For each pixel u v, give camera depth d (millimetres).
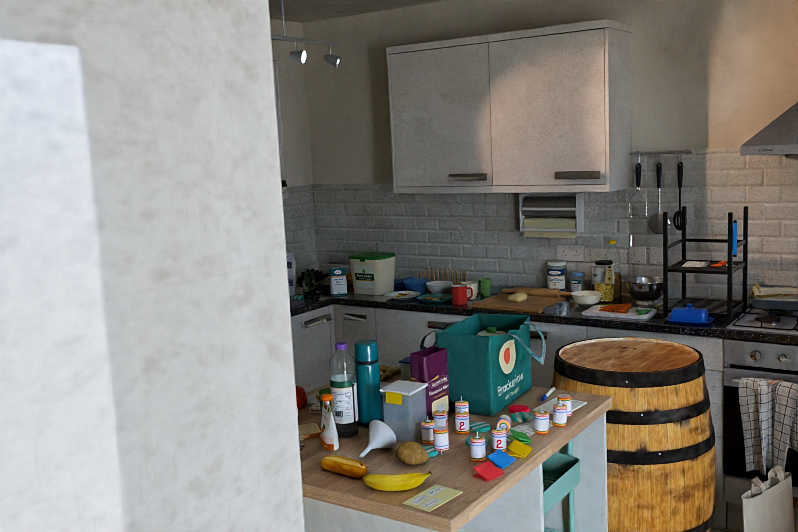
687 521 3059
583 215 4374
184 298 196
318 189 5354
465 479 2083
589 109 3955
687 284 4134
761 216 3899
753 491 3171
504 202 4628
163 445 192
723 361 3526
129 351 183
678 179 4018
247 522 216
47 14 164
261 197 215
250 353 214
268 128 216
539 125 4108
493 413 2538
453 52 4313
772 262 3900
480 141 4302
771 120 3820
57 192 168
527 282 4620
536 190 4168
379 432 2273
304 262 5333
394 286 4884
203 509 203
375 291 4653
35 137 163
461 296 4252
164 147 189
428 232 4937
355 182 5190
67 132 169
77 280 172
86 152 173
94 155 174
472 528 2443
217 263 204
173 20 190
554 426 2429
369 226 5171
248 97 210
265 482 221
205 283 201
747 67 3844
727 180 3959
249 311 213
